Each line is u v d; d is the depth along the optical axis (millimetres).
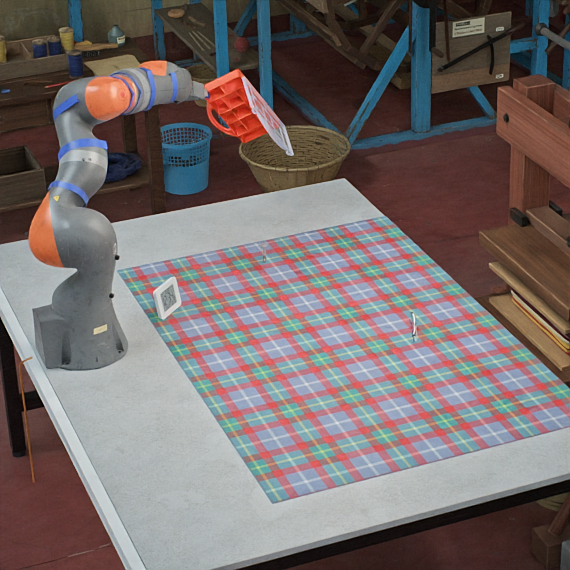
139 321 4854
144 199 7510
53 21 9000
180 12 8624
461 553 5098
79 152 4561
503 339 4695
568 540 4881
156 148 7084
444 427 4294
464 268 6807
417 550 5118
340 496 4033
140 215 7359
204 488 4081
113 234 4529
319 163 7697
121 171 7199
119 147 8063
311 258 5186
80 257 4484
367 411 4375
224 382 4529
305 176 7328
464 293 4949
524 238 5156
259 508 3998
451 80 7857
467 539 5161
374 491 4048
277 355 4652
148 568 3801
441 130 7971
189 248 5277
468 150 7904
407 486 4063
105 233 4495
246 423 4339
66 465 5596
